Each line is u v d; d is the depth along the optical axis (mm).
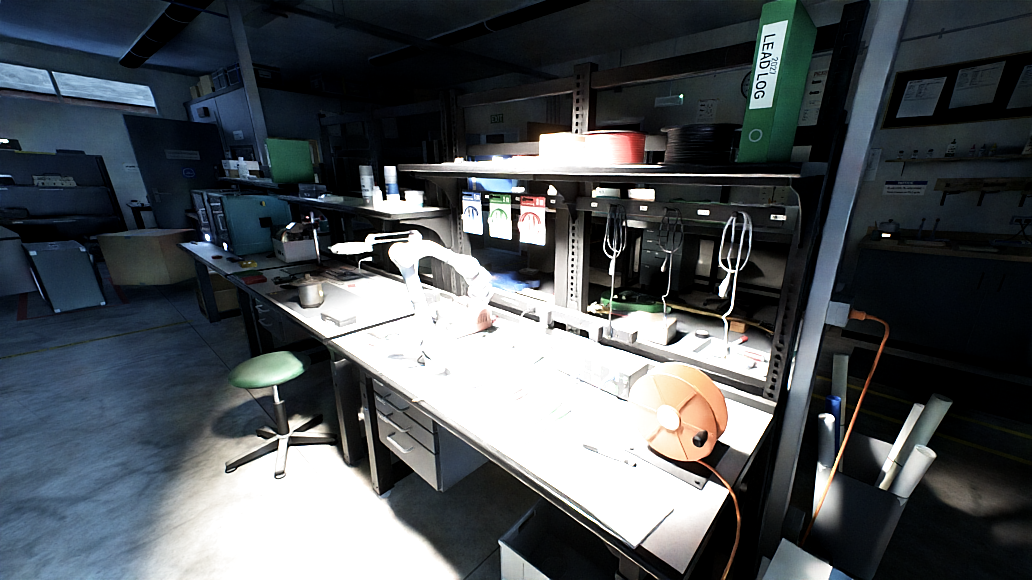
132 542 1721
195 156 6180
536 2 3636
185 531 1755
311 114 5576
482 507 1841
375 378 1445
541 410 1223
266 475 2040
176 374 3018
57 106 6400
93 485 2022
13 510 1914
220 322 3991
